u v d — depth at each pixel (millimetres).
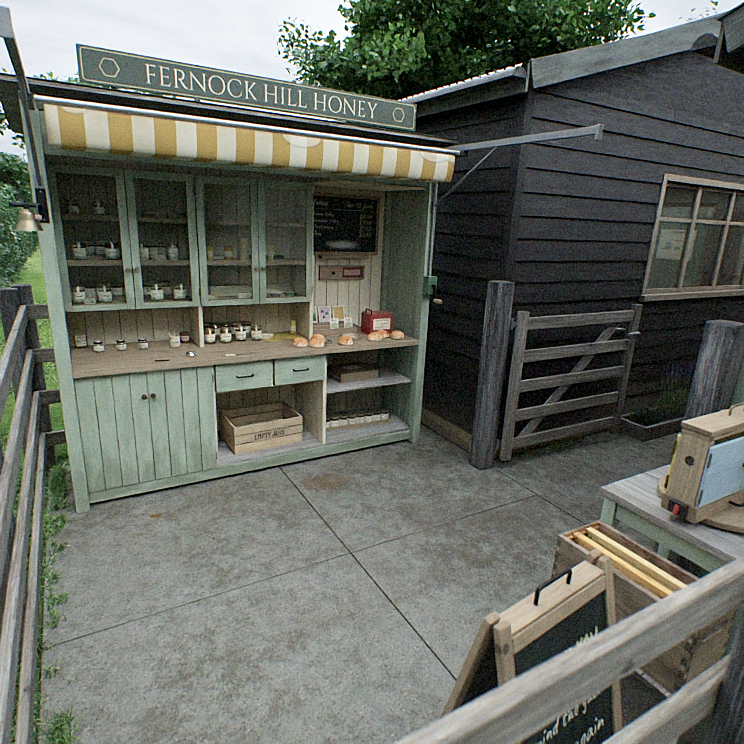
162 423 3143
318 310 4064
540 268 3671
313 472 3624
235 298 3459
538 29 8984
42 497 2727
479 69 10388
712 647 1588
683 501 1752
